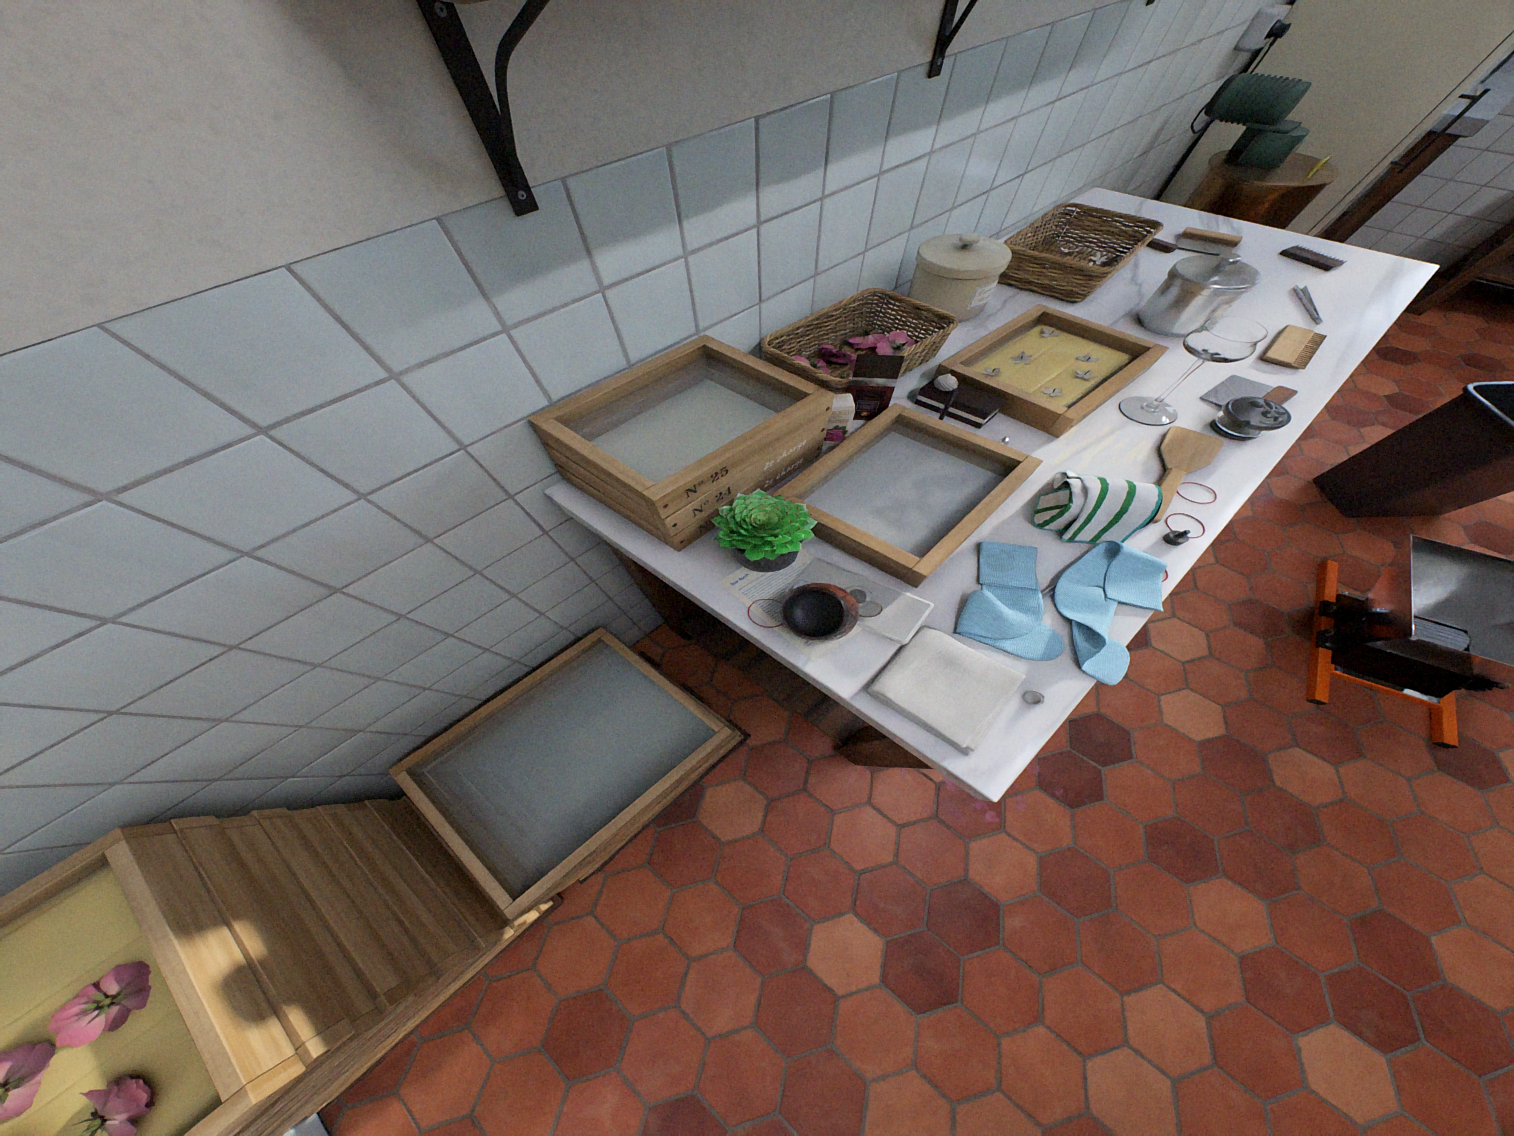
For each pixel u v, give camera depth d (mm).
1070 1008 1051
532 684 1053
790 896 1168
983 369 854
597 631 1110
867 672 589
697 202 591
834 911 1150
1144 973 1080
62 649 486
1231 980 1071
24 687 488
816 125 623
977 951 1106
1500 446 1357
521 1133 966
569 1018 1057
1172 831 1227
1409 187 2466
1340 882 1163
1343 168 1446
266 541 542
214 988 531
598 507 736
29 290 321
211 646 589
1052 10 752
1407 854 1191
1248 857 1193
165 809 731
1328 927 1117
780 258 750
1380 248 2674
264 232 372
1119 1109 969
